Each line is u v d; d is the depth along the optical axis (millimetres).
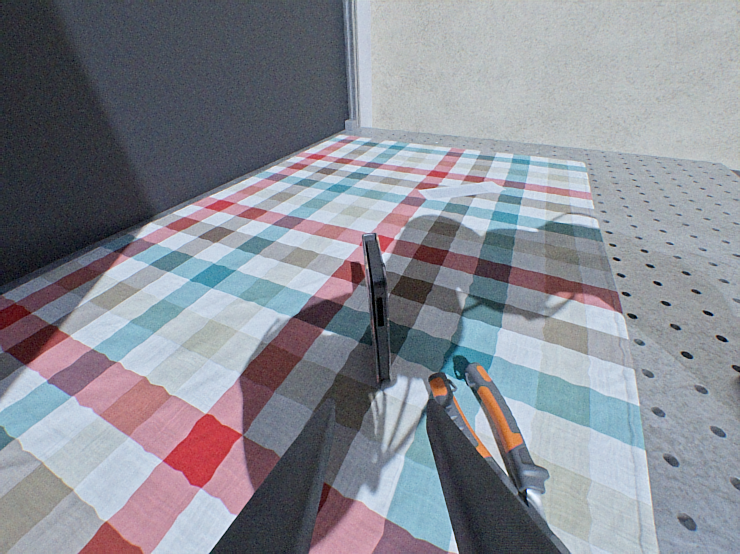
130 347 392
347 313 437
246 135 867
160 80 634
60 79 499
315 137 1153
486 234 606
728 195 745
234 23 748
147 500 260
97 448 294
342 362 371
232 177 860
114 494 264
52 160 516
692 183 807
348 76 1230
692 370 356
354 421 313
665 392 334
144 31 586
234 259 548
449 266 523
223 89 767
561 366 362
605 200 728
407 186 807
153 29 599
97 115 555
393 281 493
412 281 492
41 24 464
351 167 932
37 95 480
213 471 278
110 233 623
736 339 391
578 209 689
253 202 740
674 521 245
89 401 333
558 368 360
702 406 321
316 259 545
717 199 727
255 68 836
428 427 133
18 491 266
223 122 791
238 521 75
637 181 821
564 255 545
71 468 280
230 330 414
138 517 251
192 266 533
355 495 262
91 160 564
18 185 487
